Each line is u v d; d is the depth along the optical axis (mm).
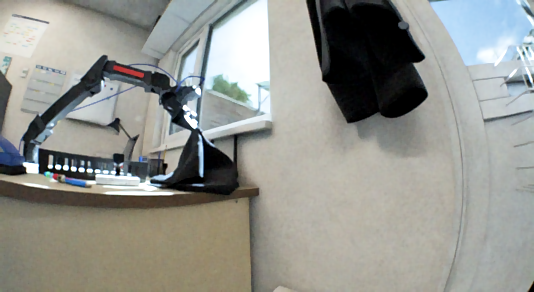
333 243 339
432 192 226
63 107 292
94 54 1076
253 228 491
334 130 387
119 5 1067
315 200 389
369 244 287
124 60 1356
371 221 298
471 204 198
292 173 440
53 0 488
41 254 74
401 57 214
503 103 144
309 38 463
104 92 1189
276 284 403
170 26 1194
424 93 206
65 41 780
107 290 146
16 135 431
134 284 192
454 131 251
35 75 563
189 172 369
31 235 71
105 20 1107
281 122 486
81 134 1003
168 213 290
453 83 262
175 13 1063
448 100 264
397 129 294
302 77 462
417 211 239
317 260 351
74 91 317
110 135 1238
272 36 563
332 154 382
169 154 968
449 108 262
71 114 918
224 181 395
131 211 234
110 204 200
